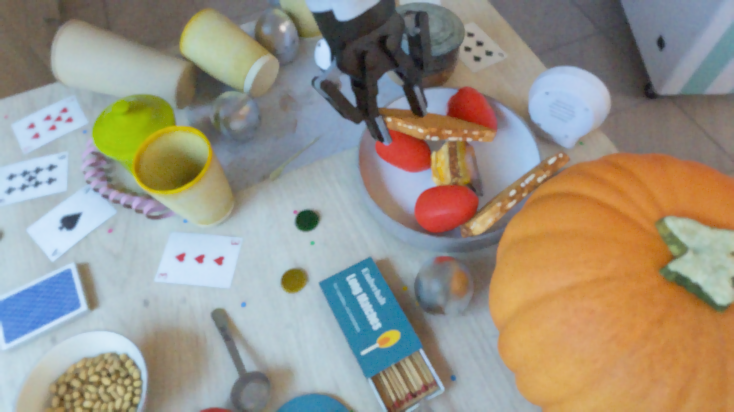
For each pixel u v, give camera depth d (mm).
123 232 567
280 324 507
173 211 526
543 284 333
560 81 544
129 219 575
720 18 1251
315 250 548
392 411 453
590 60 1693
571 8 1829
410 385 463
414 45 490
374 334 478
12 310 511
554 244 336
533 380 355
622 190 344
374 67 452
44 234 567
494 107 609
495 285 389
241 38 616
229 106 556
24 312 510
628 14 1669
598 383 311
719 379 292
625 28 1767
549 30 1773
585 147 609
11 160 624
